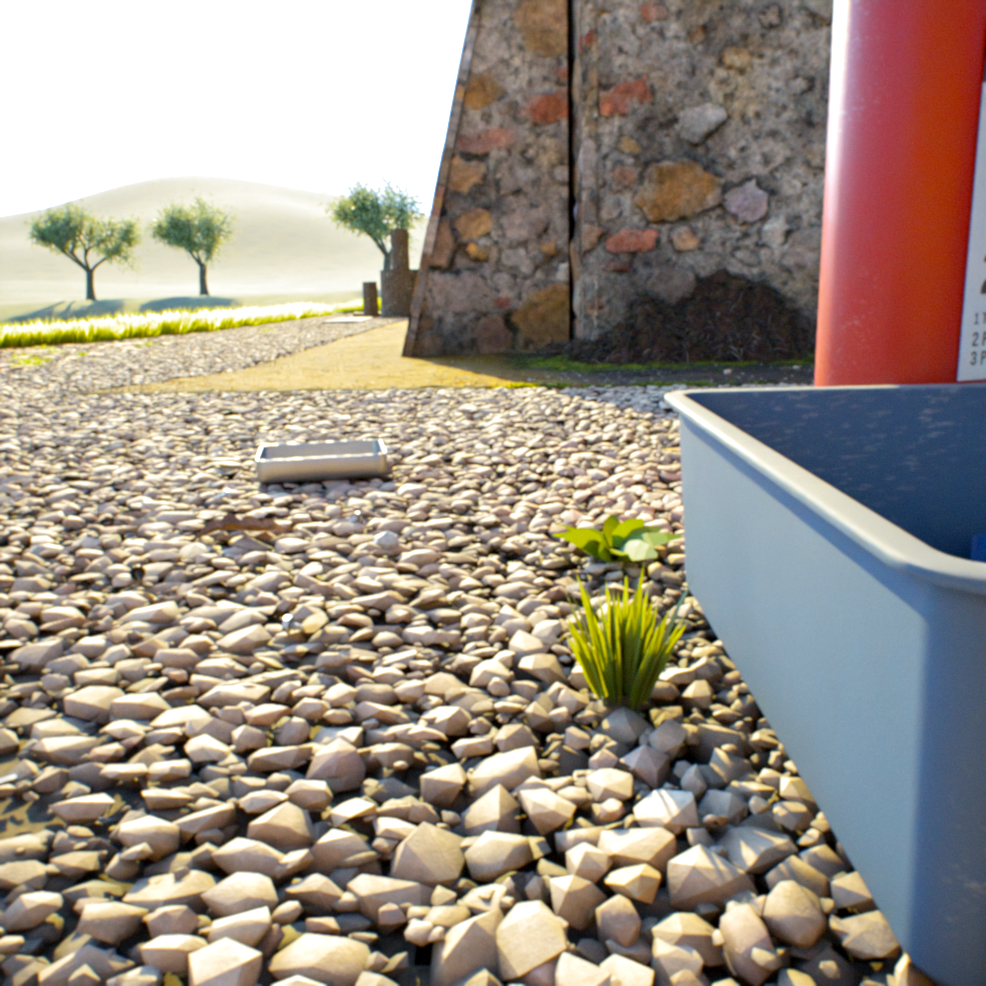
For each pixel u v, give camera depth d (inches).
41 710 17.00
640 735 15.13
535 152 99.96
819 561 11.52
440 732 15.57
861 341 22.93
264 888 11.36
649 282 89.75
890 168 21.72
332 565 25.76
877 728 9.92
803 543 12.14
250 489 34.82
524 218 101.55
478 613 20.73
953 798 8.62
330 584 23.45
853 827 10.94
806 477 11.70
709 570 18.70
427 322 104.32
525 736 15.13
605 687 16.16
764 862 11.70
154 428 52.32
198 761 15.13
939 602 8.31
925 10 20.71
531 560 24.45
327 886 11.43
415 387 70.59
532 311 103.88
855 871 11.77
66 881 12.12
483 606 21.37
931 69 20.91
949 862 8.81
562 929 10.43
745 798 13.35
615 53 85.15
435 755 15.07
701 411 18.08
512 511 30.35
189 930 10.65
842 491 21.79
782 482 11.83
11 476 37.88
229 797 13.94
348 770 14.39
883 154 21.76
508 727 15.17
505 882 11.41
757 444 14.20
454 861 12.04
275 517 31.46
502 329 104.22
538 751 15.05
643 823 12.57
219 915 11.00
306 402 62.33
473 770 14.20
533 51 97.81
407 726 15.59
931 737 8.69
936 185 21.38
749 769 14.18
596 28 84.71
